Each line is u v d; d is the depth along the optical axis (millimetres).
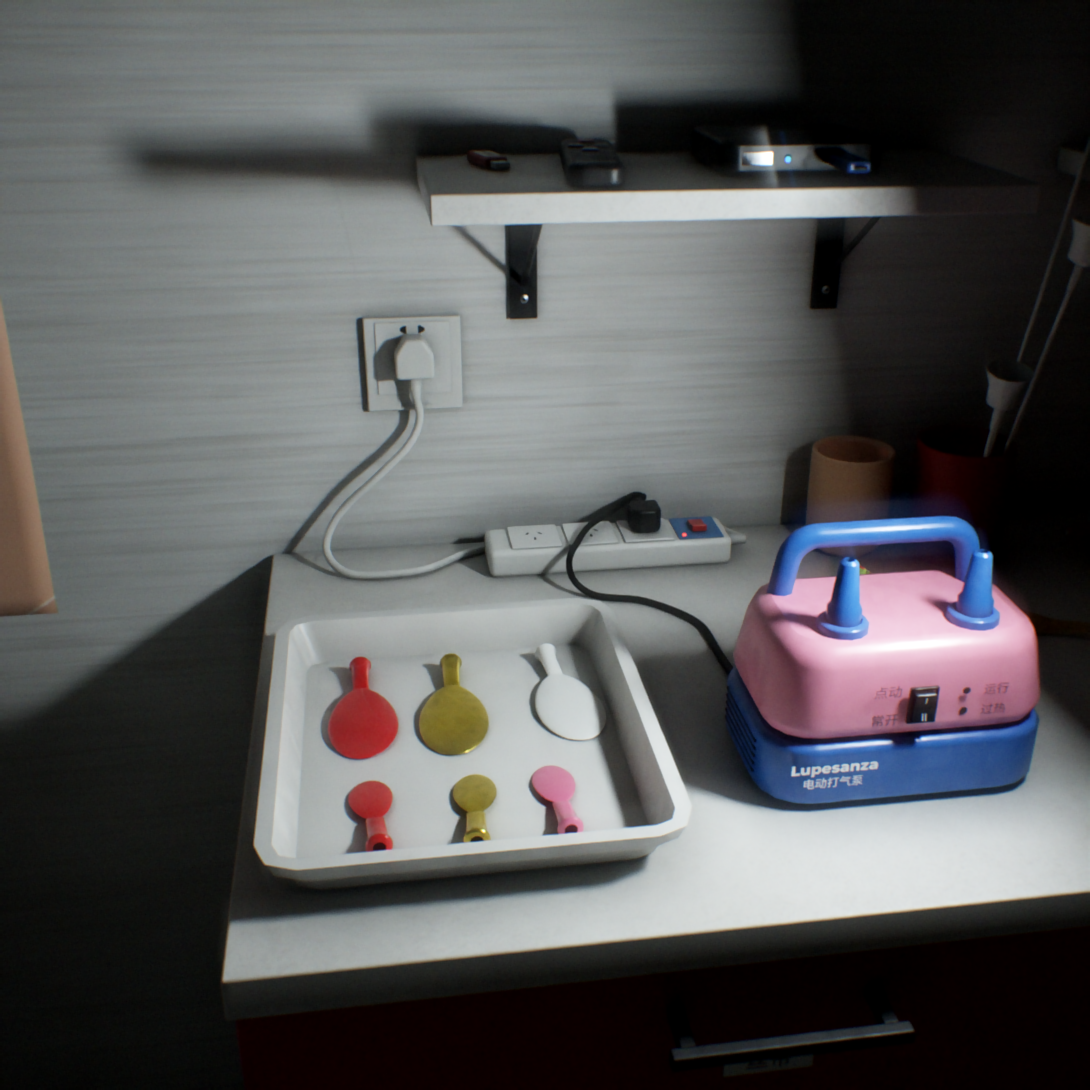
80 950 1363
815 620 837
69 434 1125
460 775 871
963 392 1245
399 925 742
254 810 840
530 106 1068
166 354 1108
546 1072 796
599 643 1006
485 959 723
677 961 746
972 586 823
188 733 1272
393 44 1031
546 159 1050
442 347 1135
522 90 1061
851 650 807
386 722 920
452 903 759
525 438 1194
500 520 1226
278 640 976
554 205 907
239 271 1088
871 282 1182
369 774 871
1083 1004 846
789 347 1196
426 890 769
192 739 1275
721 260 1150
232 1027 1442
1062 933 815
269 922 743
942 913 763
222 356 1117
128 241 1064
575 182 923
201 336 1106
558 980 738
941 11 1087
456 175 971
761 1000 798
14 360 1090
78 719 1246
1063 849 810
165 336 1102
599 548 1158
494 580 1151
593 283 1141
